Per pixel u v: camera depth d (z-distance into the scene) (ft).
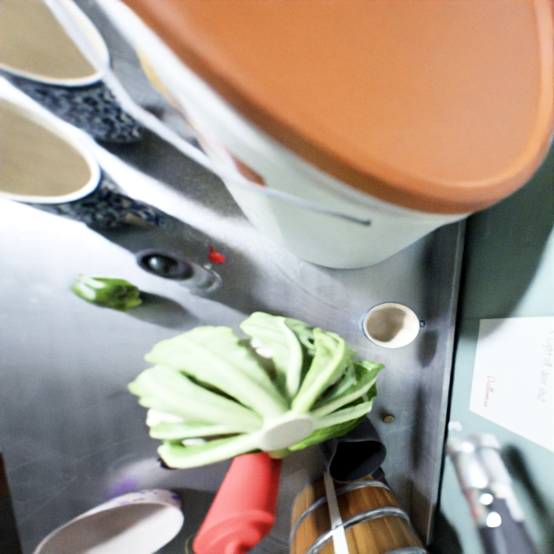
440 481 1.483
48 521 0.763
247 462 0.846
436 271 1.327
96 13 0.651
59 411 0.736
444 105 0.412
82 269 0.713
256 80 0.263
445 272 1.246
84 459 0.782
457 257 1.165
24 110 0.484
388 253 0.919
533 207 0.898
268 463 0.861
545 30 0.494
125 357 0.792
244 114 0.295
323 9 0.300
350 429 0.950
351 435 0.977
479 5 0.415
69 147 0.566
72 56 0.587
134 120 0.643
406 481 1.571
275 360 0.648
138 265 0.605
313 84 0.309
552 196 0.831
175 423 0.545
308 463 1.192
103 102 0.562
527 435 0.913
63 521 0.780
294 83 0.298
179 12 0.227
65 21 0.310
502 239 1.035
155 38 0.251
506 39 0.458
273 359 0.671
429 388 1.395
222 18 0.256
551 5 0.475
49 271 0.682
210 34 0.239
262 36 0.275
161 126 0.357
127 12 0.240
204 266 0.841
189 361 0.537
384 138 0.368
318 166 0.348
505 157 0.510
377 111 0.356
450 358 1.257
